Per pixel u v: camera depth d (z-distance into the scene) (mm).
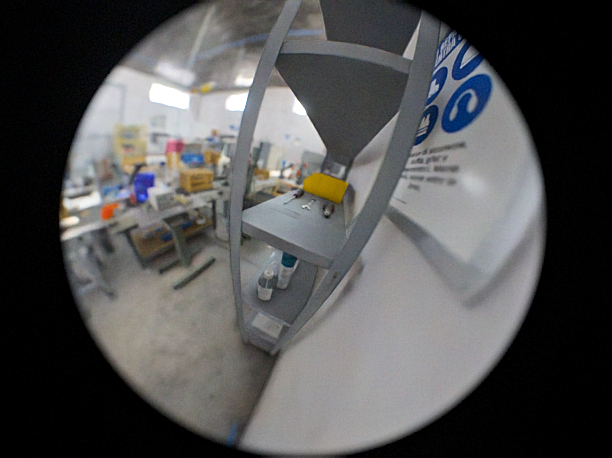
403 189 198
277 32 104
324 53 114
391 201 235
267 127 5917
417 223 137
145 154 1367
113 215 481
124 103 2116
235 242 296
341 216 496
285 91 4949
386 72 111
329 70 151
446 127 100
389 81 126
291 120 5489
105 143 2175
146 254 851
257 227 263
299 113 5261
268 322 648
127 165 1096
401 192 203
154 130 3417
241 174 224
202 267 1218
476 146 59
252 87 158
